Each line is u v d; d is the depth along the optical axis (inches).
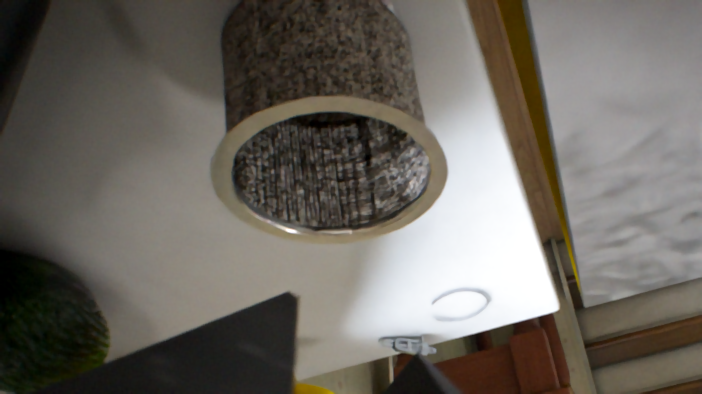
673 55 11.29
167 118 8.93
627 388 92.24
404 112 6.97
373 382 39.81
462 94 9.63
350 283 15.27
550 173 24.83
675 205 17.01
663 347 90.84
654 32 10.65
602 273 20.74
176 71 8.17
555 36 10.31
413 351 19.55
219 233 12.04
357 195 9.05
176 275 13.27
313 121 9.38
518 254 15.53
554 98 11.79
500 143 11.01
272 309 2.35
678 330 83.41
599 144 13.53
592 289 22.01
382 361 42.72
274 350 2.00
